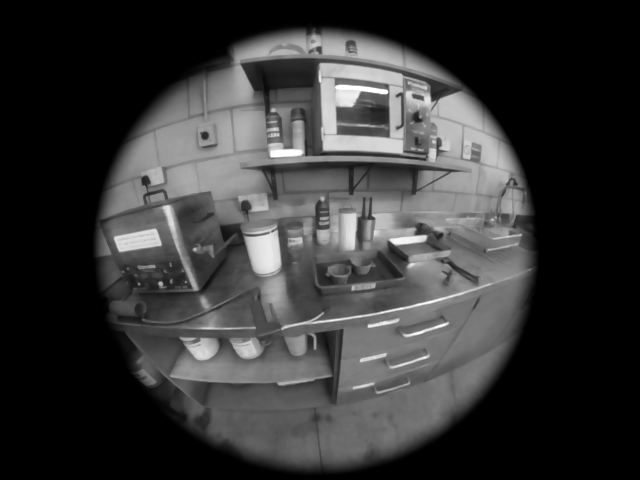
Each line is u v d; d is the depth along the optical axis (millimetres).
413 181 871
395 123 453
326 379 891
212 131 618
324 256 616
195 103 576
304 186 827
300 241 732
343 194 866
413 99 418
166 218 360
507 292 526
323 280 521
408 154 515
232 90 583
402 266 575
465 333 591
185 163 696
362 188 862
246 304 436
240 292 466
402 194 901
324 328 388
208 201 554
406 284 480
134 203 717
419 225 885
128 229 350
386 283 460
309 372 619
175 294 468
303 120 614
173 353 613
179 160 680
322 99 408
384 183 861
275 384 865
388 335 482
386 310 394
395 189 885
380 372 601
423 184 883
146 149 616
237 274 577
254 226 507
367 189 871
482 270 502
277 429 701
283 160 478
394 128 460
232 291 488
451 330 550
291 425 725
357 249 721
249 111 641
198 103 580
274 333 332
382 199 900
